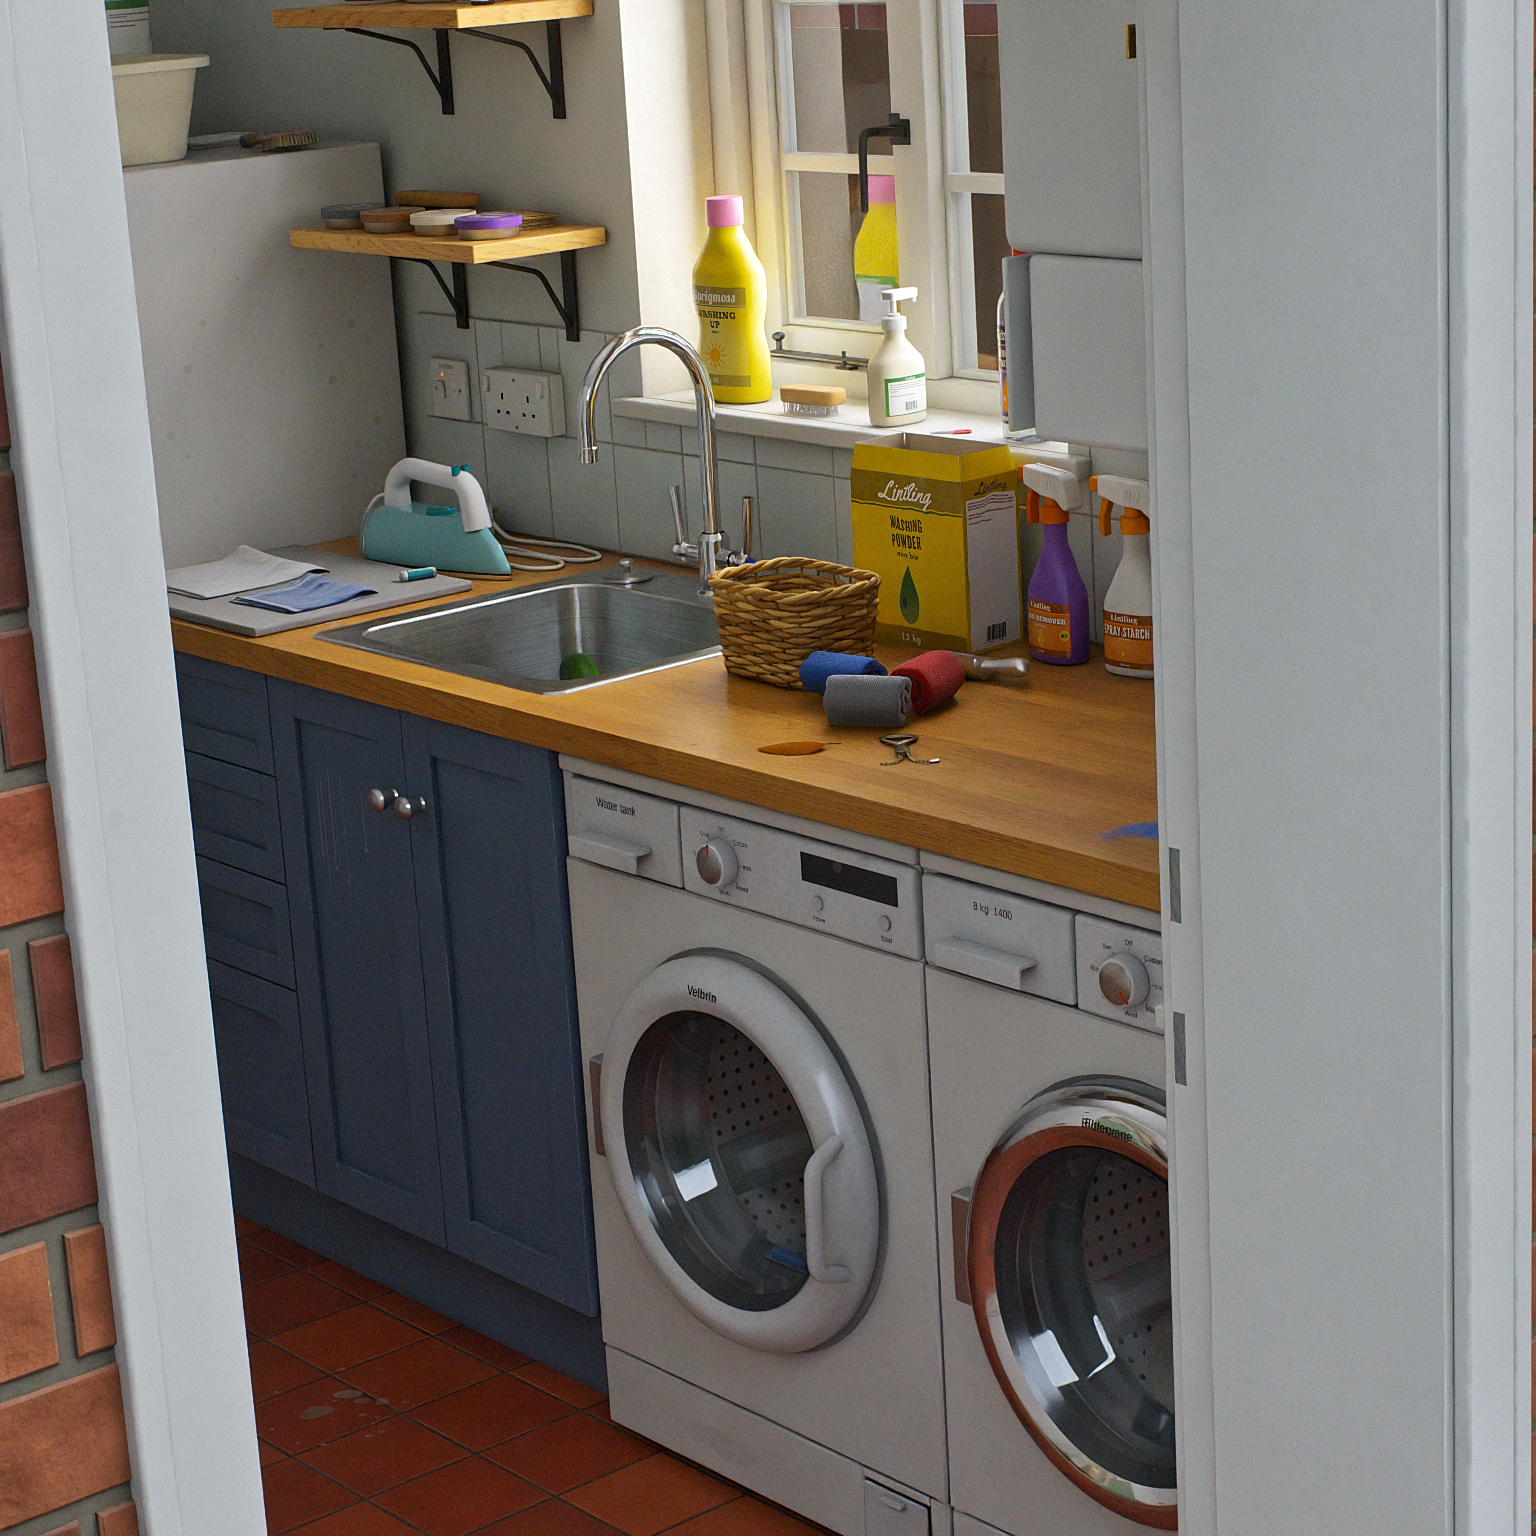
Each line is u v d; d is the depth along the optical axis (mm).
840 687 3688
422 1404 4203
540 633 4482
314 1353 4361
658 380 4583
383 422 4965
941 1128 3491
